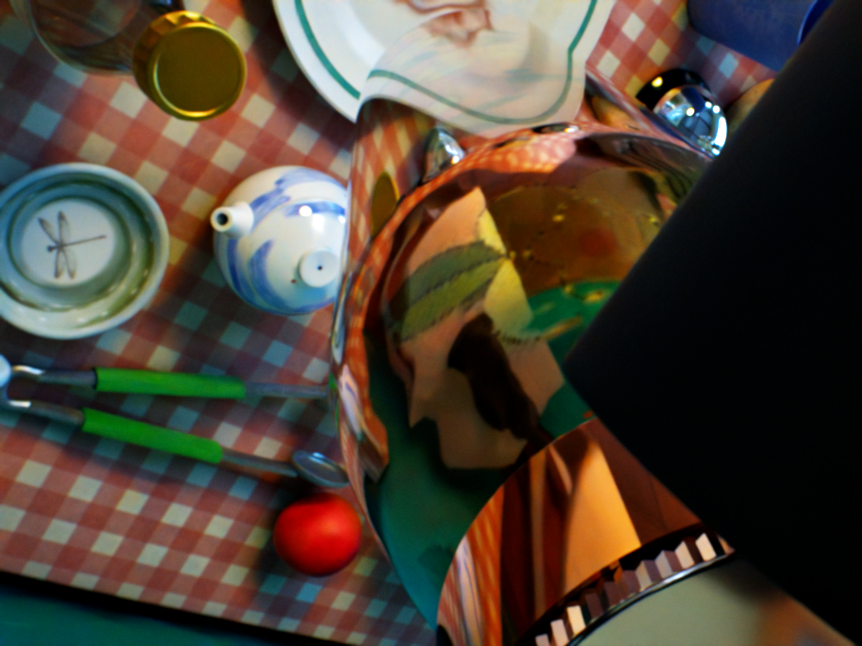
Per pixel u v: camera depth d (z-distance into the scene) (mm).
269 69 578
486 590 86
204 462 652
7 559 593
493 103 171
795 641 78
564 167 134
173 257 587
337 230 568
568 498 86
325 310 664
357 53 591
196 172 575
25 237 523
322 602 760
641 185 131
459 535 105
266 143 594
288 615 745
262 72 576
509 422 105
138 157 552
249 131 585
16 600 620
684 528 77
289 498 705
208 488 662
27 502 588
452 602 92
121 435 588
